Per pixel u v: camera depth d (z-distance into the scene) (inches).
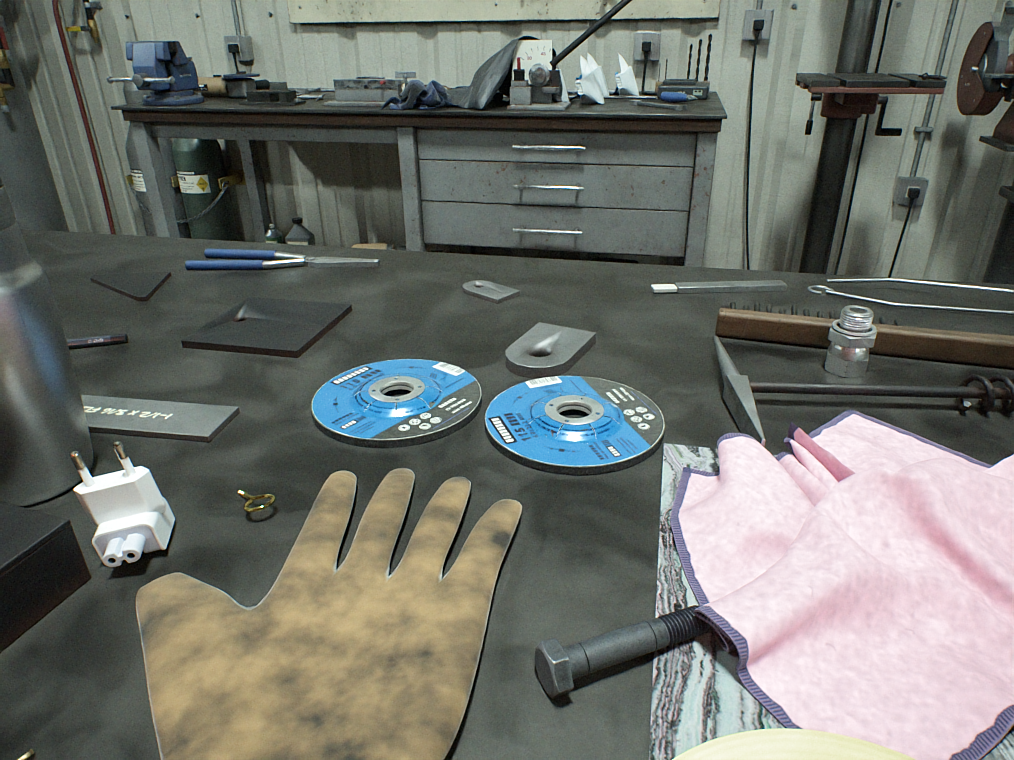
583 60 77.41
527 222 80.78
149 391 19.50
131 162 107.64
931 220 93.59
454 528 13.57
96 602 12.36
